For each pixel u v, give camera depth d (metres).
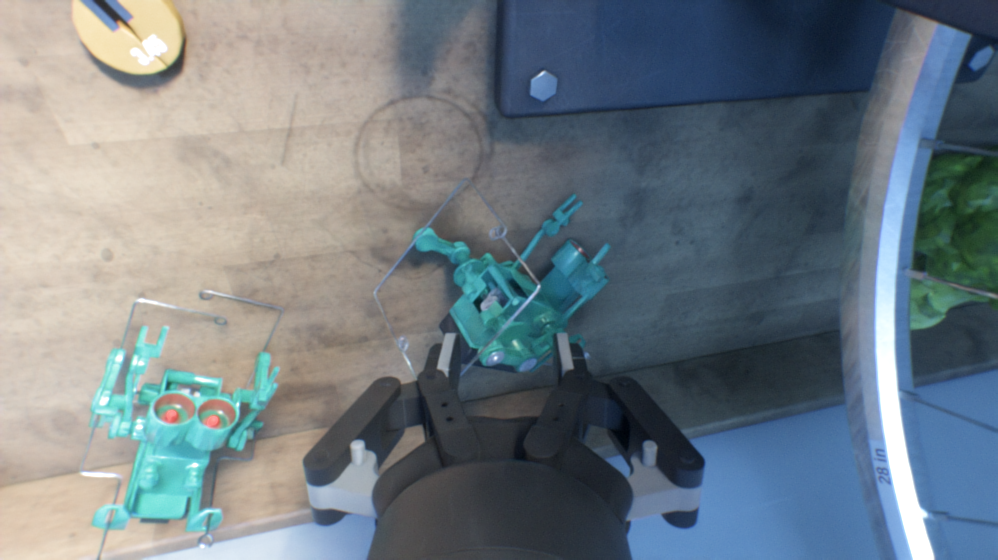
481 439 0.195
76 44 0.236
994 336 0.545
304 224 0.320
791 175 0.392
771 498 0.431
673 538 0.405
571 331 0.443
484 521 0.126
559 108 0.288
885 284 0.252
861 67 0.319
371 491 0.181
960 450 0.469
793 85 0.315
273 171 0.295
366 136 0.295
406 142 0.303
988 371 0.530
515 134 0.317
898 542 0.257
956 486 0.444
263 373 0.361
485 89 0.295
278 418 0.423
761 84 0.309
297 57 0.261
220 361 0.372
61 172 0.268
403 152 0.307
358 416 0.208
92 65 0.242
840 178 0.407
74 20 0.223
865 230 0.253
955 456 0.465
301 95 0.273
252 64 0.258
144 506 0.291
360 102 0.283
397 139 0.301
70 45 0.235
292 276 0.342
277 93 0.269
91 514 0.381
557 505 0.135
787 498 0.432
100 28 0.226
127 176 0.277
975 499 0.436
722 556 0.396
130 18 0.227
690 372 0.498
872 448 0.265
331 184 0.308
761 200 0.401
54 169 0.266
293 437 0.433
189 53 0.249
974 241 0.353
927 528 0.252
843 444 0.470
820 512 0.424
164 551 0.376
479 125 0.308
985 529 0.418
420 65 0.278
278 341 0.373
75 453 0.394
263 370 0.363
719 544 0.403
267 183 0.298
